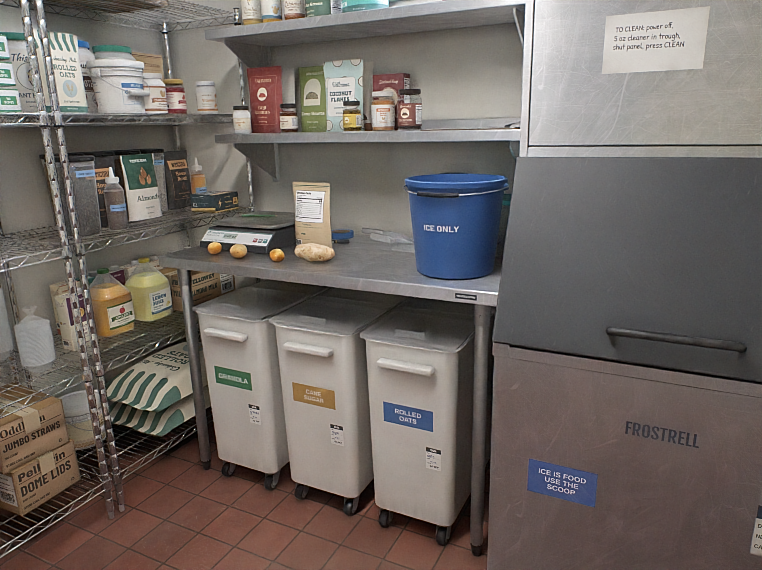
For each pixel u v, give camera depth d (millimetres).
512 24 1943
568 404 1329
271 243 2080
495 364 1391
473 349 1828
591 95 1317
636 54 1257
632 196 1256
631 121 1294
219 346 2091
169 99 2297
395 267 1840
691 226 1199
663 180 1234
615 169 1278
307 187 2039
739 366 1131
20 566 1844
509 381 1381
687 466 1243
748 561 1235
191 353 2195
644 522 1317
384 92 2014
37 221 2165
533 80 1365
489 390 2082
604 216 1275
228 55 2487
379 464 1901
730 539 1240
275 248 2105
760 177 1158
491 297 1548
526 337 1313
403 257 1976
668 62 1234
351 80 2072
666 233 1218
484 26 1985
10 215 2074
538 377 1345
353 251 2088
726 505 1226
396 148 2244
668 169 1232
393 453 1862
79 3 2092
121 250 2513
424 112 2158
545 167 1346
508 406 1398
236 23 2376
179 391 2341
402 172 2258
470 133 1798
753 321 1131
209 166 2688
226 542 1929
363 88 2160
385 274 1756
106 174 2120
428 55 2097
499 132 1757
